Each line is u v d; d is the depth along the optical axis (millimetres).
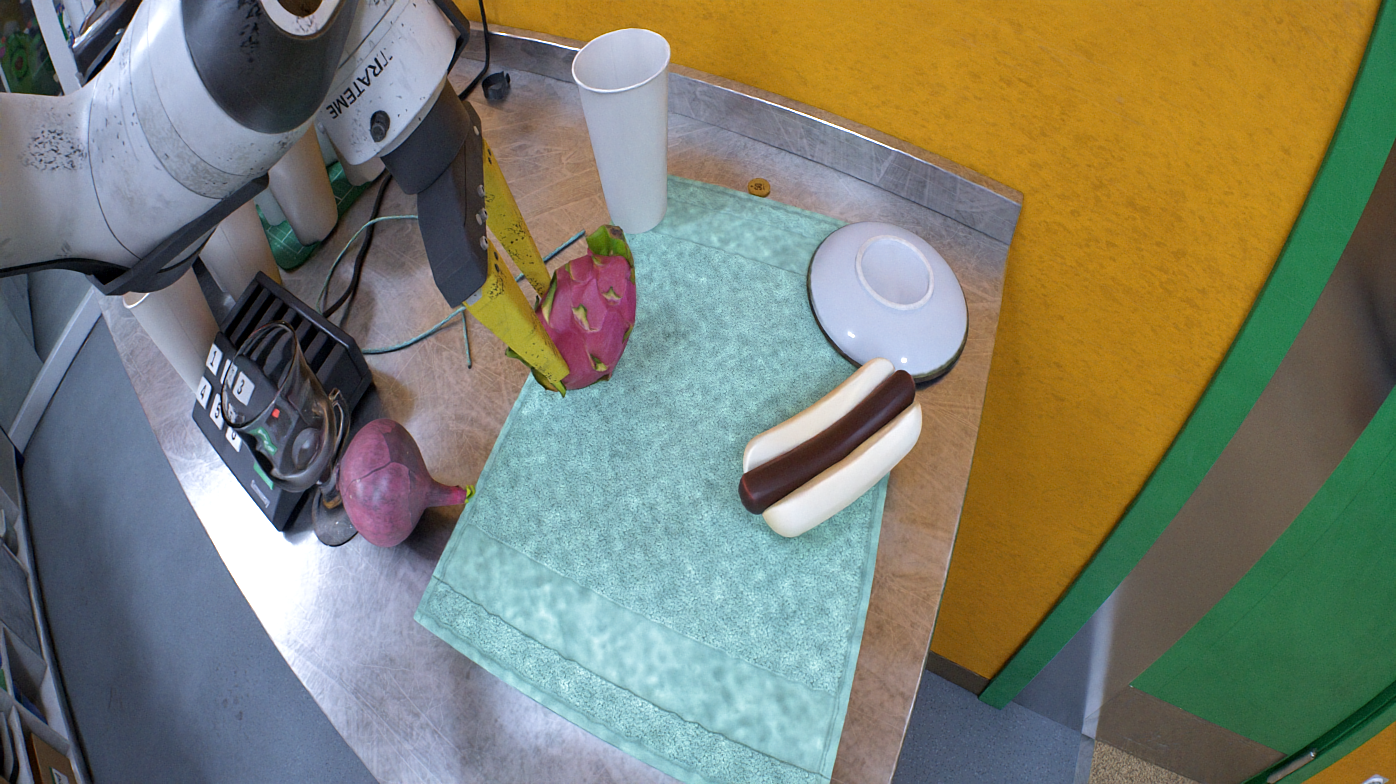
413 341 528
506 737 360
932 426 473
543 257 578
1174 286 510
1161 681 896
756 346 511
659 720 364
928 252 539
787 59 607
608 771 352
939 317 500
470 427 482
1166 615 794
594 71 529
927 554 420
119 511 1426
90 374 1769
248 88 162
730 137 666
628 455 462
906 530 430
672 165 643
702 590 408
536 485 450
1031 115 506
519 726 364
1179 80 402
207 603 1300
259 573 409
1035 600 929
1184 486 620
